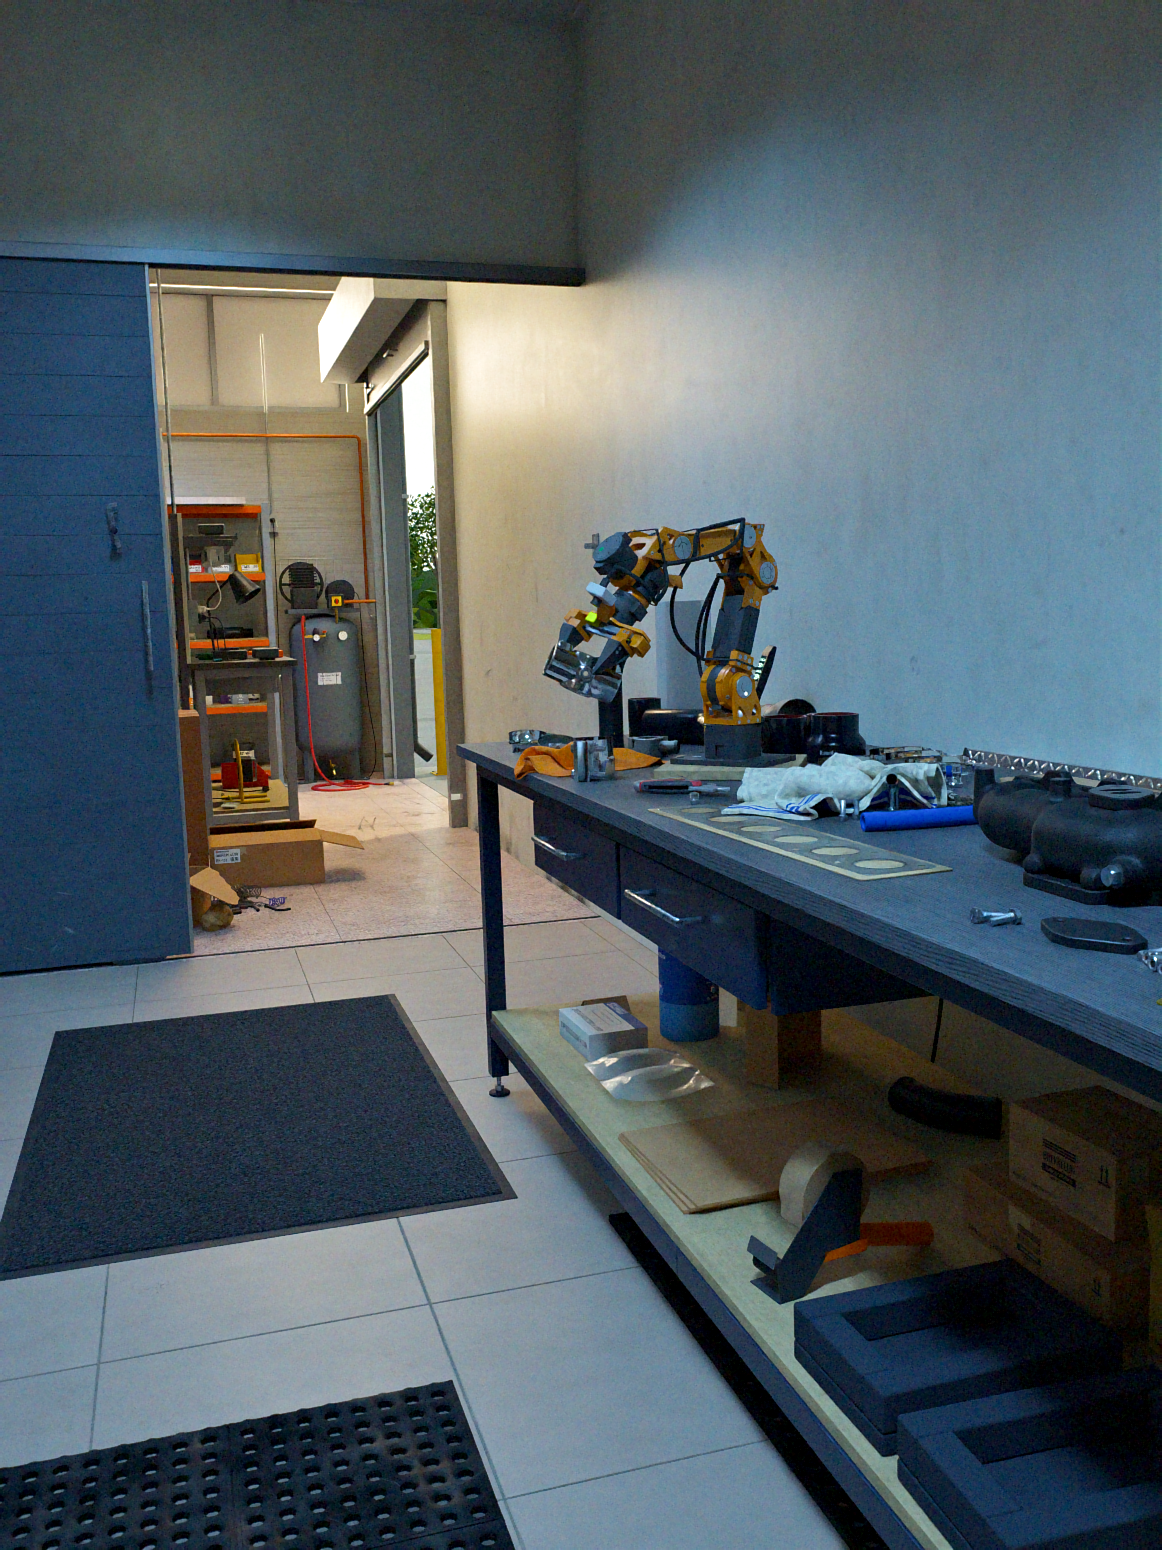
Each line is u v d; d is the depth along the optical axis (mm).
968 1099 2176
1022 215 2208
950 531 2470
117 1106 2980
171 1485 1648
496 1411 1803
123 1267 2241
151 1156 2690
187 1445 1739
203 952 4386
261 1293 2140
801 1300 1681
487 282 4400
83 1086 3116
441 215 4345
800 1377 1513
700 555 2153
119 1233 2354
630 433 4111
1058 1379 1424
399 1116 2869
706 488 3565
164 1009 3746
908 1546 1279
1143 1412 1354
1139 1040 866
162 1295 2143
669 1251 1893
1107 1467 1302
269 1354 1960
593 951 4246
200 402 8936
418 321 6939
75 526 4063
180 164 4098
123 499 4094
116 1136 2804
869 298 2694
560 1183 2520
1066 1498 1258
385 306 6609
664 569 2085
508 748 2813
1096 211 2036
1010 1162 1802
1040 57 2138
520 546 5477
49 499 4033
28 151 3972
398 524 8830
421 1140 2732
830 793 1789
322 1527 1581
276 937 4565
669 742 2552
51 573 4057
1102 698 2095
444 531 6659
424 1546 1530
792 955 1541
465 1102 2956
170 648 4182
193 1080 3135
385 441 8746
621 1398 1824
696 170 3491
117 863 4206
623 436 4175
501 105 4363
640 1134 2186
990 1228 1793
